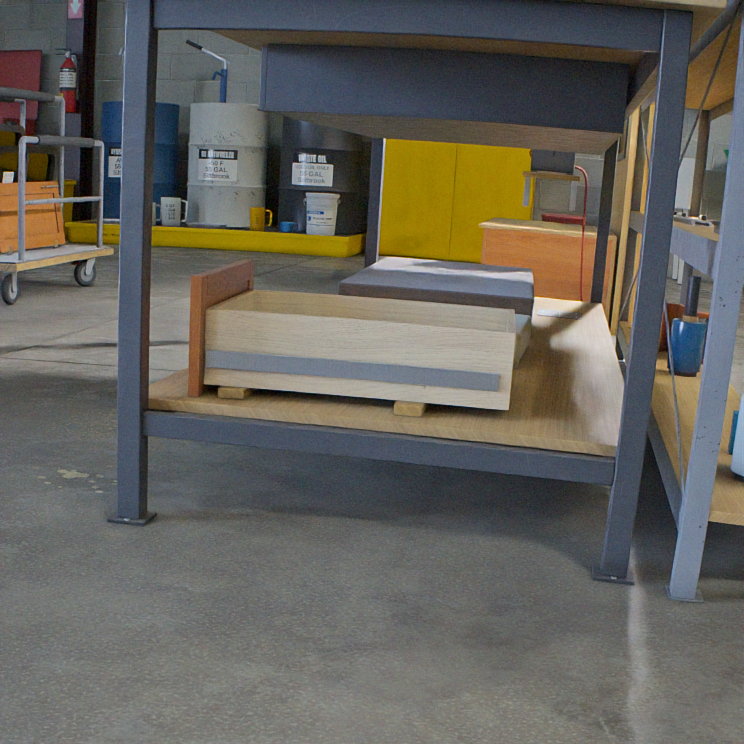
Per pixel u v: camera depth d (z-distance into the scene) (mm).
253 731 1195
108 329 3861
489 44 2027
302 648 1406
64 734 1162
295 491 2065
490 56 2169
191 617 1479
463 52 2177
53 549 1698
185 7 1563
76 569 1623
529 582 1677
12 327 3834
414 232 7772
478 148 7493
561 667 1392
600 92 2148
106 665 1326
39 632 1404
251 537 1803
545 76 2160
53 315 4156
